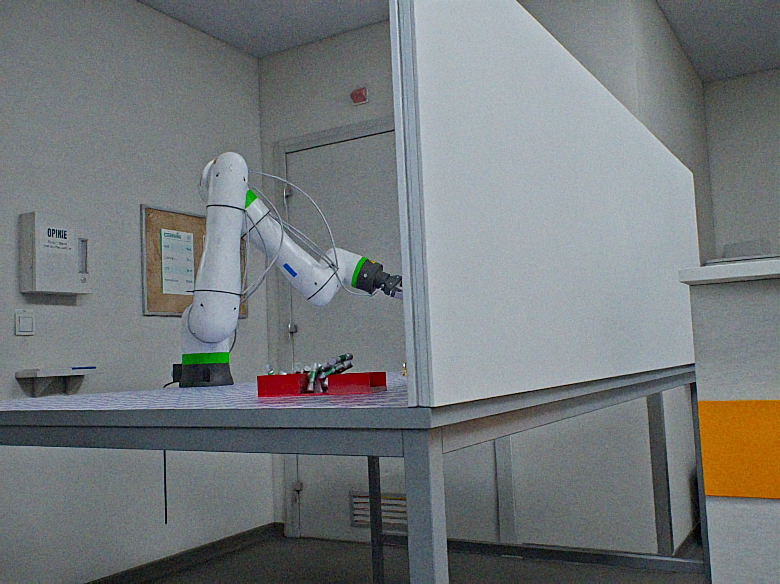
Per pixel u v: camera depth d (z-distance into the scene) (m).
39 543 2.949
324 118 4.085
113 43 3.452
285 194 4.166
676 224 2.252
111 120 3.408
